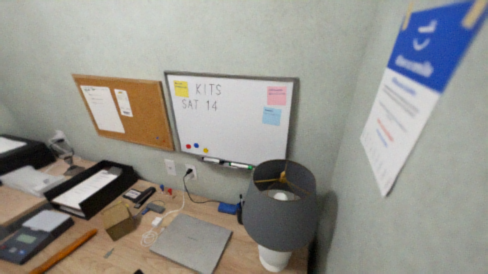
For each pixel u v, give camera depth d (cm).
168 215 104.3
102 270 80.1
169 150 108.2
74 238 93.0
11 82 129.8
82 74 105.1
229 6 67.2
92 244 90.1
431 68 25.6
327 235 74.1
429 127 24.3
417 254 23.2
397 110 32.8
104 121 116.1
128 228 93.1
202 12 71.0
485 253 15.8
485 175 16.6
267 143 86.1
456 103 20.8
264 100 77.5
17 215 99.1
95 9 85.0
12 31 107.7
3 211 101.2
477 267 16.3
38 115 138.4
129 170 121.4
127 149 123.6
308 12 60.7
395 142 31.7
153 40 82.6
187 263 80.1
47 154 133.9
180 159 111.3
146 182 128.2
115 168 127.0
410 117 28.5
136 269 80.1
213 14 70.1
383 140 36.3
